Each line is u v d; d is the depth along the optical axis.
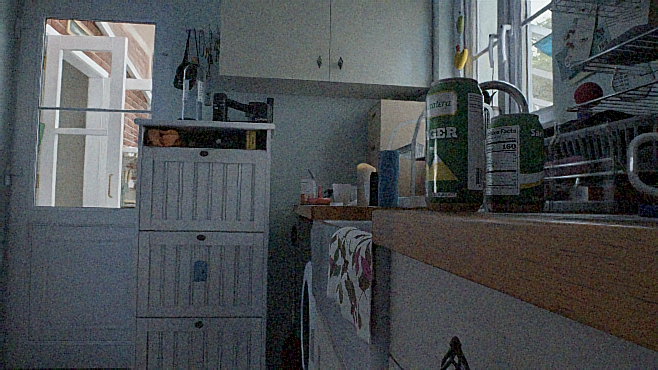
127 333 2.330
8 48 2.247
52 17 2.340
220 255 1.897
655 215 0.317
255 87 2.150
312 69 2.009
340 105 2.321
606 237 0.156
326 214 1.310
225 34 1.961
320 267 1.084
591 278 0.163
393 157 1.429
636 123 0.557
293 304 2.110
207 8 2.245
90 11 2.355
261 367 1.894
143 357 1.829
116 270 2.330
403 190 1.974
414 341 0.429
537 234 0.198
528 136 0.481
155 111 2.382
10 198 2.272
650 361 0.161
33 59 2.304
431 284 0.389
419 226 0.356
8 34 2.241
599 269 0.159
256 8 1.985
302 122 2.289
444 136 0.471
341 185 1.763
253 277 1.905
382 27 2.064
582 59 1.043
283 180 2.263
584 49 1.037
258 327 1.900
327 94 2.262
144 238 1.849
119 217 2.334
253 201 1.924
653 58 0.757
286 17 2.002
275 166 2.261
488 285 0.241
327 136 2.304
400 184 1.973
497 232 0.233
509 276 0.220
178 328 1.853
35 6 2.316
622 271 0.148
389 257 0.539
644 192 0.440
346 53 2.034
